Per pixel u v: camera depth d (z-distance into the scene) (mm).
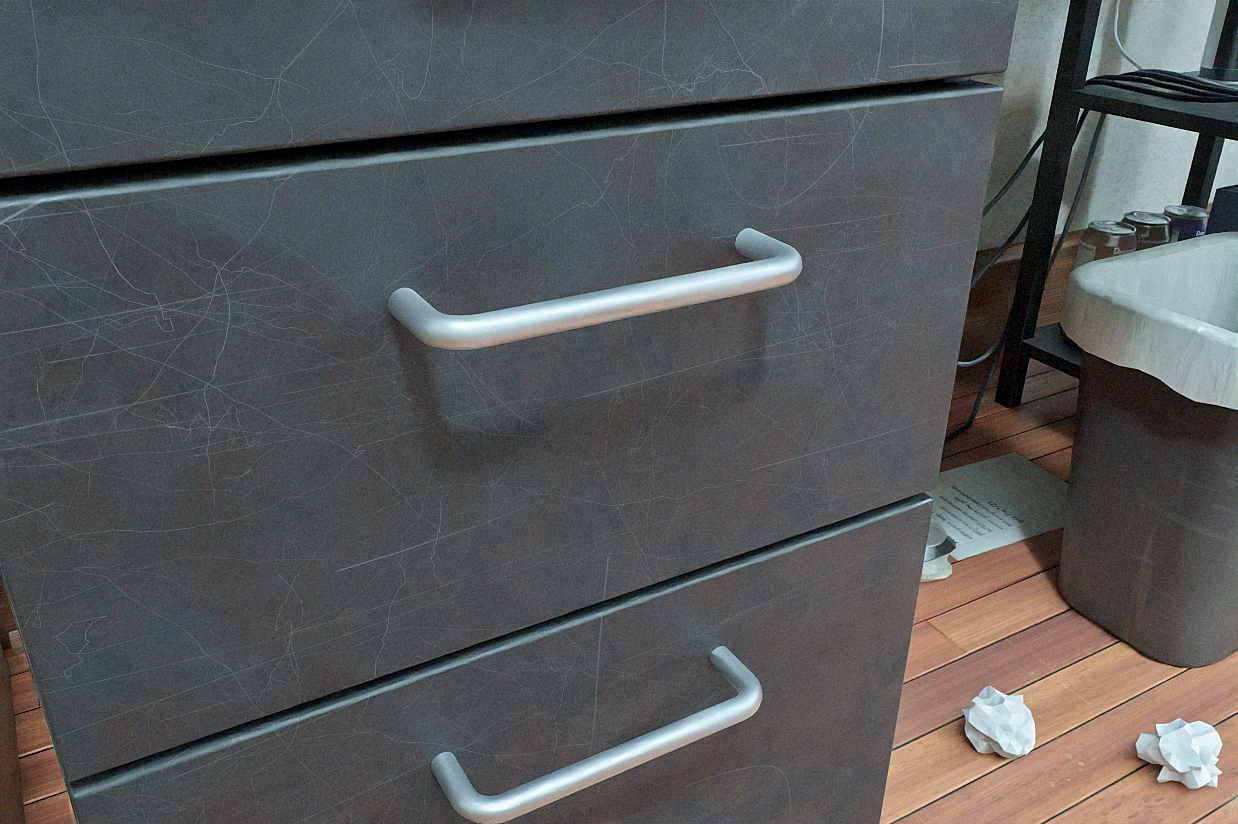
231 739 363
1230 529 885
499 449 369
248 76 280
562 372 369
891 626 532
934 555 1071
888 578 514
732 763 511
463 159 320
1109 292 897
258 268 302
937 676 964
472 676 404
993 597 1070
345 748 387
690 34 341
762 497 446
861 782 577
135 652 330
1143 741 865
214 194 288
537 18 314
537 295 352
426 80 304
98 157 270
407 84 302
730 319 398
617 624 433
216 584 335
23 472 292
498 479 374
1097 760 874
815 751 542
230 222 293
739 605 466
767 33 356
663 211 363
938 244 438
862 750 564
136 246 283
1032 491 1251
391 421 343
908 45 388
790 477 450
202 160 750
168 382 302
